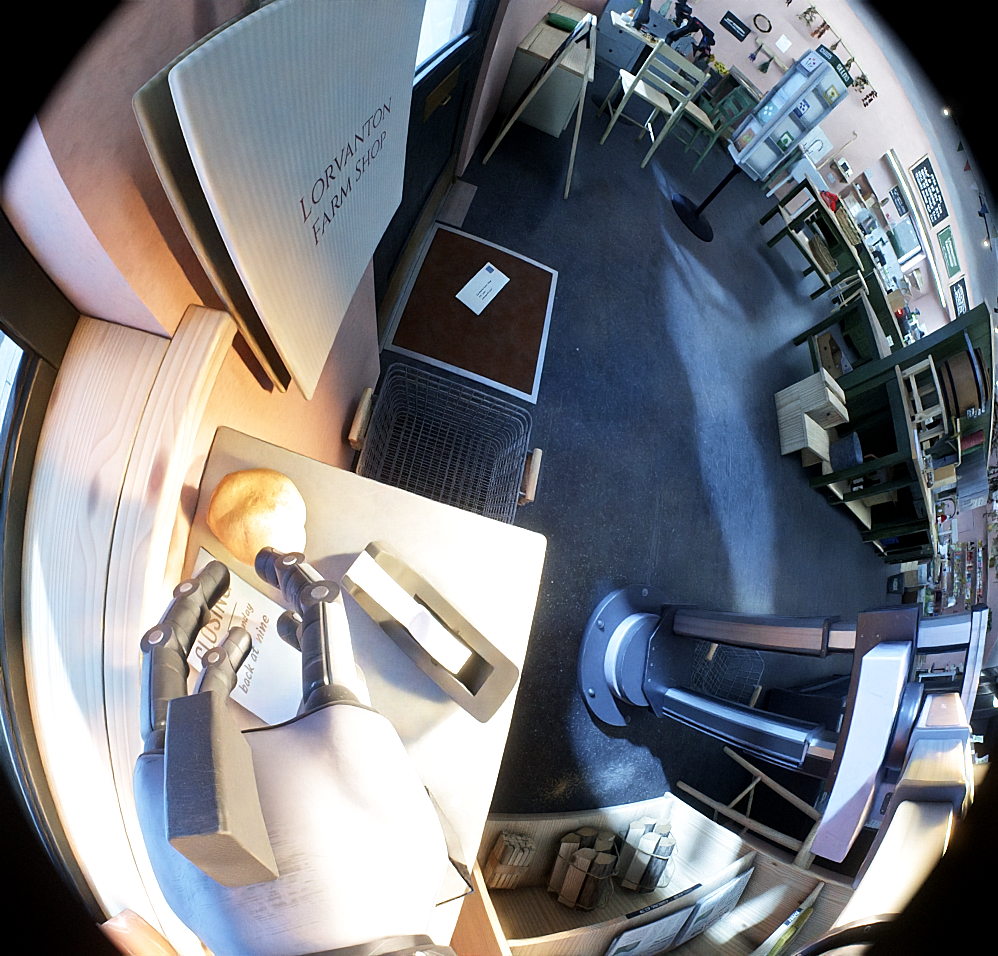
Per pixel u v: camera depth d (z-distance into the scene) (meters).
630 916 0.438
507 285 1.289
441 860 0.059
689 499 1.359
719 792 1.174
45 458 0.113
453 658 0.246
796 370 1.932
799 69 0.553
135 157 0.069
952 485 1.060
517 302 1.285
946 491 1.372
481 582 0.322
